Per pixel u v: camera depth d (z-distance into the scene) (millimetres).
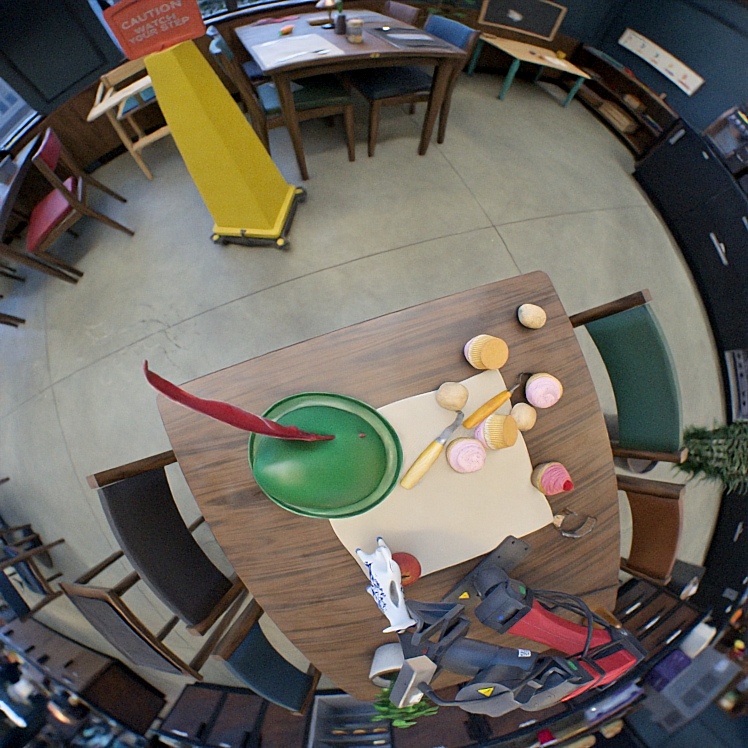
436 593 433
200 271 1274
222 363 1229
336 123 1376
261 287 1264
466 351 451
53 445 1177
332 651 413
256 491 455
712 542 1023
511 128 1391
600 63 870
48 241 901
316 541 446
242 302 1257
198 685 872
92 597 451
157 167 1356
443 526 448
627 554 1109
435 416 468
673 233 1307
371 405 470
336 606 430
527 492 453
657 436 411
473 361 443
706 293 1213
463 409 469
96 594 455
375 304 1255
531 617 273
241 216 1045
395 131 1368
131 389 1216
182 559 430
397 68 916
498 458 460
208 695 764
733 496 917
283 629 421
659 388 405
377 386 473
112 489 368
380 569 339
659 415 409
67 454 1174
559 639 226
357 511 442
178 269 1276
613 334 478
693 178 805
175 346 1237
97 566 663
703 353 1239
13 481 1135
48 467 1161
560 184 1341
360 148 1350
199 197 1320
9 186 567
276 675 380
